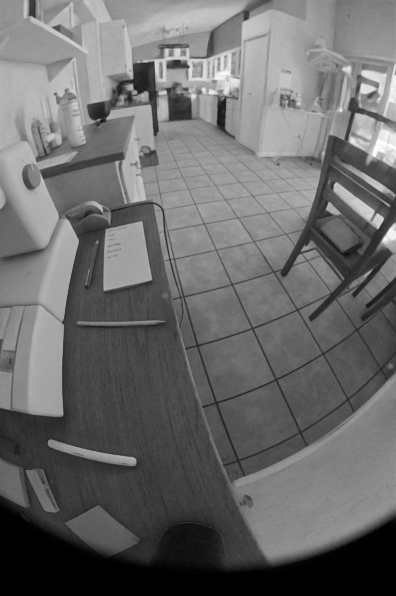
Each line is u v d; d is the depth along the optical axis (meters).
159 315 0.309
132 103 2.343
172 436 0.163
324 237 0.902
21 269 0.256
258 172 2.555
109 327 0.283
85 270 0.371
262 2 2.148
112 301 0.322
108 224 0.474
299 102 2.244
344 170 0.935
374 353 0.768
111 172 0.546
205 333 0.972
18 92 0.404
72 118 0.540
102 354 0.245
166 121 5.719
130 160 0.793
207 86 5.686
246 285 1.216
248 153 3.177
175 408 0.195
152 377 0.228
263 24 1.763
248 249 1.461
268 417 0.616
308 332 0.948
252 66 2.453
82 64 1.460
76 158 0.504
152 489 0.095
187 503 0.082
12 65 0.316
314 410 0.606
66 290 0.308
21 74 0.387
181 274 1.276
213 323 1.018
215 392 0.728
